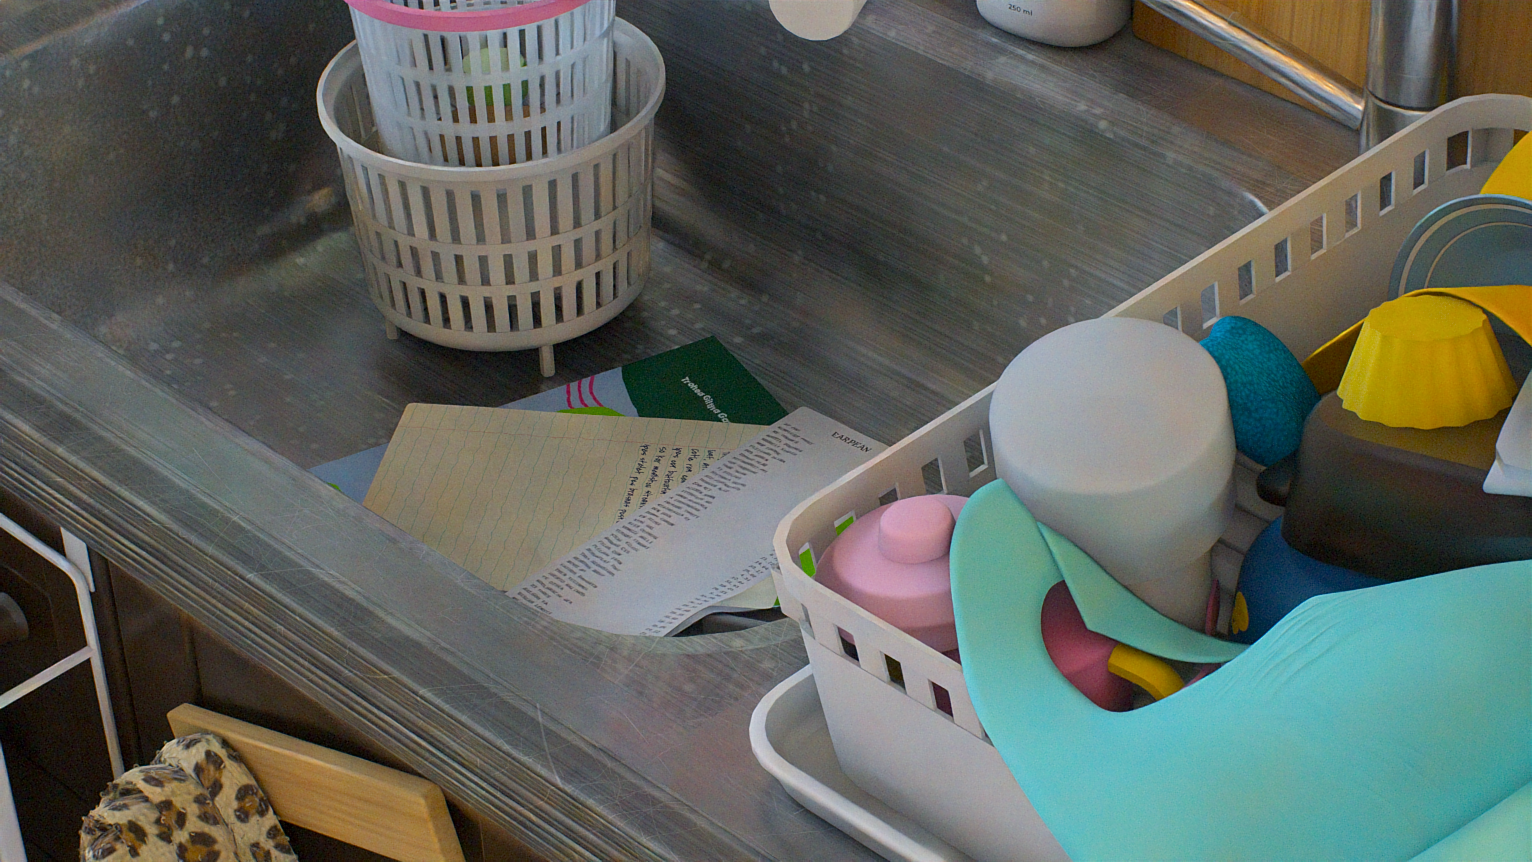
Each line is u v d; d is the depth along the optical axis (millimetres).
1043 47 1692
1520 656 1067
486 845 1377
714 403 1779
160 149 1824
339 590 1362
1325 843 1064
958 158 1719
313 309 1866
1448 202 1332
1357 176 1400
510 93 1805
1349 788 1066
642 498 1717
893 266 1783
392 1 1897
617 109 1845
